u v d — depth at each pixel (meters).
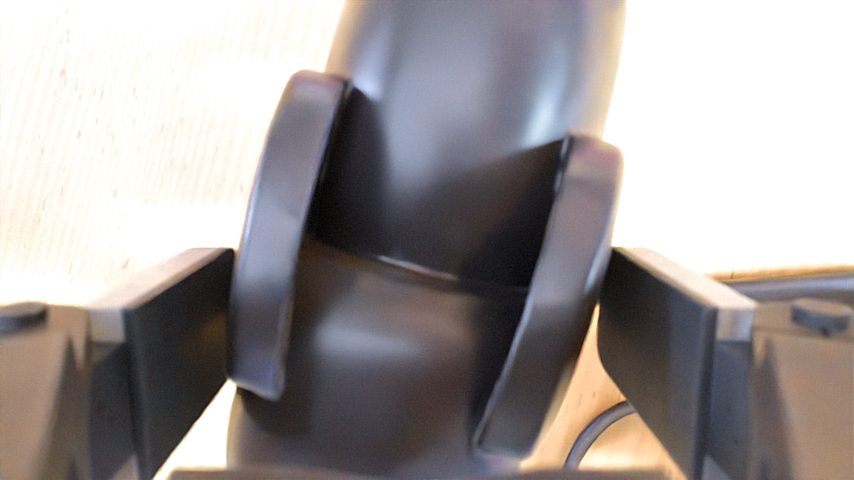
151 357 0.069
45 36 0.225
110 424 0.063
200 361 0.084
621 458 0.221
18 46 0.226
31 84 0.227
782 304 0.062
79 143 0.227
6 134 0.229
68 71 0.226
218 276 0.092
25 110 0.228
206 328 0.086
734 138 0.211
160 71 0.223
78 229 0.229
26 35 0.226
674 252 0.215
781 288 0.202
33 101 0.227
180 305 0.077
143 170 0.226
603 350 0.100
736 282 0.205
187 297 0.079
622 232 0.216
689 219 0.214
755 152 0.211
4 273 0.232
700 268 0.215
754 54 0.209
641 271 0.083
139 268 0.229
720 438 0.064
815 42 0.207
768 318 0.058
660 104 0.212
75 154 0.228
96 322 0.065
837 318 0.054
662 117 0.212
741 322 0.065
